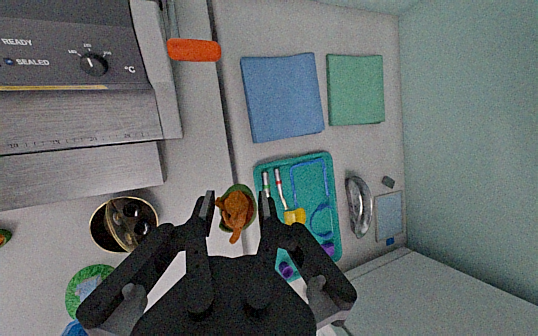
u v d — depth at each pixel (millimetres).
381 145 650
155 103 361
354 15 575
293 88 487
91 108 328
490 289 481
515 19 422
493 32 454
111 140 341
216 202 181
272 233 133
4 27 220
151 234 123
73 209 365
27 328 352
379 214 659
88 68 257
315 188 559
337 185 593
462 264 581
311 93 490
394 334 405
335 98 549
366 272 596
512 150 455
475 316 420
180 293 94
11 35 226
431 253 658
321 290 108
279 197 518
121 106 343
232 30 450
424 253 680
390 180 675
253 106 455
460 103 528
